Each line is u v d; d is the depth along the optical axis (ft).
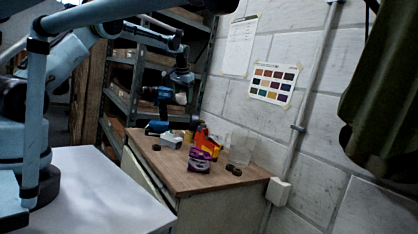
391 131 1.460
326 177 2.291
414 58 1.387
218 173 2.461
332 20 2.289
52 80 1.331
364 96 1.616
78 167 1.955
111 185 1.784
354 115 1.654
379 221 1.898
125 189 1.771
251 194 2.613
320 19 2.465
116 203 1.569
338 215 2.171
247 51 3.390
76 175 1.818
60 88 15.323
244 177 2.510
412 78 1.397
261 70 3.126
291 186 2.619
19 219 0.918
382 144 1.498
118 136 4.555
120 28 1.656
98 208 1.474
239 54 3.539
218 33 4.079
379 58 1.562
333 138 2.260
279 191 2.566
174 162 2.500
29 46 0.819
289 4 2.821
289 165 2.604
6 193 1.022
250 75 3.319
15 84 1.173
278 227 2.734
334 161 2.237
